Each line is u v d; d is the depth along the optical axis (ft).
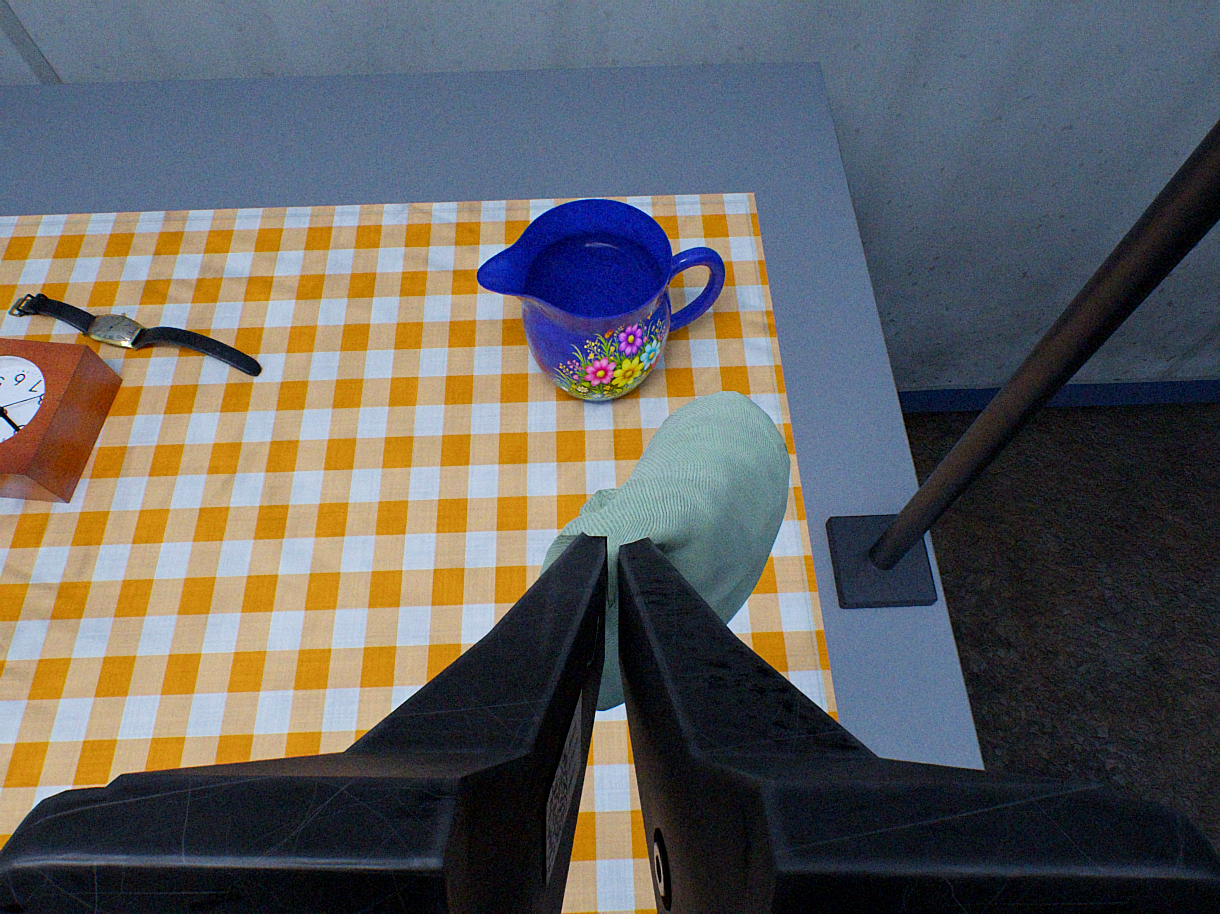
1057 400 4.852
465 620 1.679
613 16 2.532
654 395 1.926
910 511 1.464
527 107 2.384
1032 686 4.539
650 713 0.301
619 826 1.500
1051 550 4.907
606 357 1.654
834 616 1.682
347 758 0.210
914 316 4.037
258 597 1.704
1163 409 5.355
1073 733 4.423
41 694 1.614
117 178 2.261
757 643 1.655
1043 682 4.549
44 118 2.373
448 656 1.645
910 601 1.659
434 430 1.885
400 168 2.273
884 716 1.590
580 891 1.452
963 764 1.549
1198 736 4.412
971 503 5.051
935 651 1.648
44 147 2.318
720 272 1.760
